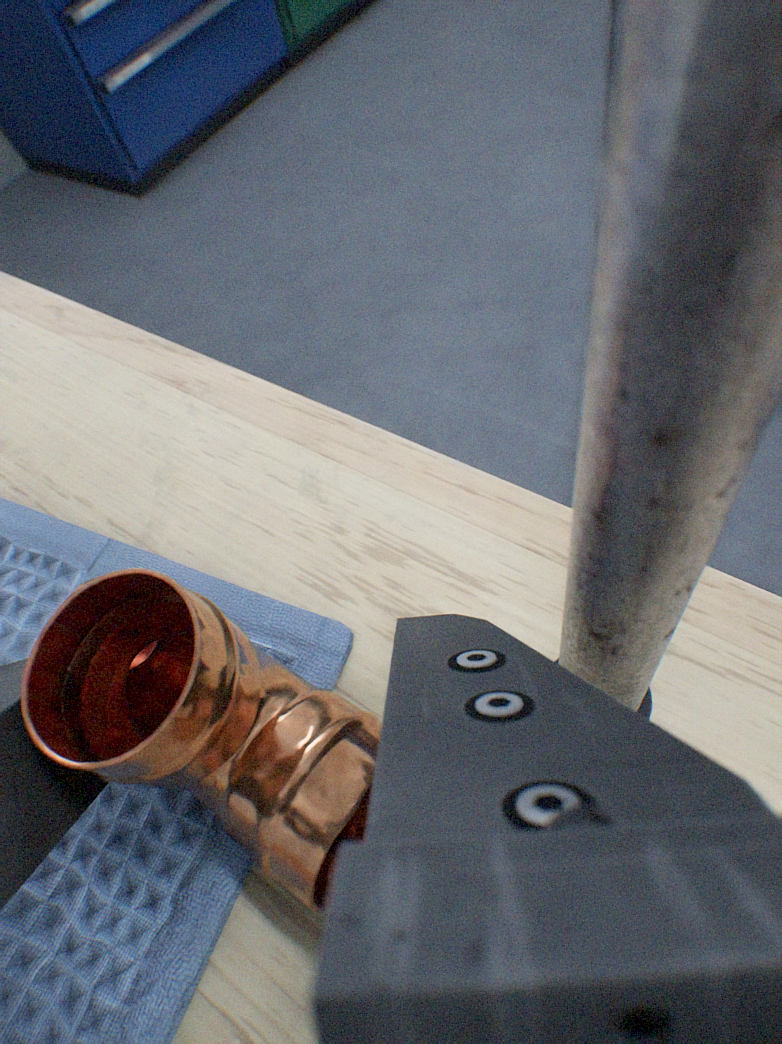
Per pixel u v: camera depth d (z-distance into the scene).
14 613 0.169
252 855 0.109
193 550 0.173
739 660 0.134
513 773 0.065
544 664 0.090
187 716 0.094
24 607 0.170
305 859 0.100
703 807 0.056
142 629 0.121
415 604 0.154
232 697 0.102
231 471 0.185
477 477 0.169
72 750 0.100
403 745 0.073
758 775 0.123
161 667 0.147
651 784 0.060
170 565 0.168
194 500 0.182
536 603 0.149
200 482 0.185
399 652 0.101
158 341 0.221
